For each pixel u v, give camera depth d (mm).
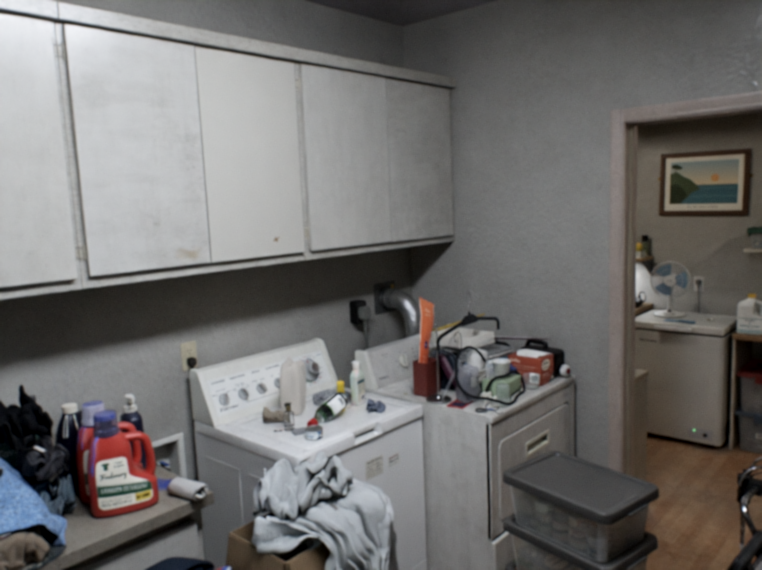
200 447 2602
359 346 3387
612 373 2938
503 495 2588
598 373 2998
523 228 3162
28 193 1835
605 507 1947
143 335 2476
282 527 1845
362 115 2831
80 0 2229
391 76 2945
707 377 4278
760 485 2629
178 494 1927
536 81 3018
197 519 1987
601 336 2965
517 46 3060
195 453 2679
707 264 4733
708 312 4771
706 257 4731
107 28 1982
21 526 1598
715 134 4587
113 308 2381
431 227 3250
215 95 2272
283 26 2891
